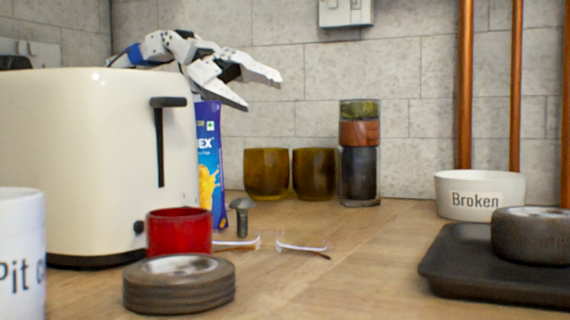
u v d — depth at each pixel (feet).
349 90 3.283
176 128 2.001
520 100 2.842
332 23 3.199
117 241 1.817
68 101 1.788
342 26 3.219
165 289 1.395
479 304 1.474
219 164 2.337
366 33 3.224
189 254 1.633
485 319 1.370
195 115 2.293
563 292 1.383
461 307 1.452
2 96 1.955
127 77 1.861
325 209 2.889
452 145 3.084
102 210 1.793
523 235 1.797
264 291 1.588
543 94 2.901
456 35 3.041
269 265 1.853
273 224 2.521
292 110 3.426
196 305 1.411
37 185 1.860
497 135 2.995
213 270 1.462
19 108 1.900
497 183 2.466
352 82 3.273
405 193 3.198
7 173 1.950
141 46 2.761
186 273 1.521
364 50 3.234
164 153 1.955
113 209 1.808
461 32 2.907
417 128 3.149
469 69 2.906
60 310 1.470
